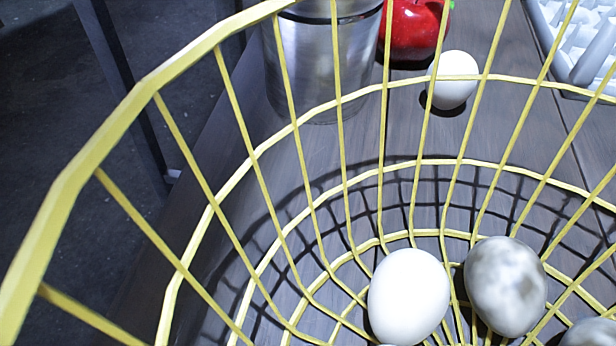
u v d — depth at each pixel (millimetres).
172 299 133
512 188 315
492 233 287
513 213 300
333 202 303
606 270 270
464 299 255
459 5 513
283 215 294
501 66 425
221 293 254
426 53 395
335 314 240
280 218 292
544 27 449
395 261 220
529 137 354
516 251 222
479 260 227
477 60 432
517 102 386
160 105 123
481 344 237
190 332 238
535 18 475
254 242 278
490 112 375
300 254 273
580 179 323
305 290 240
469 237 280
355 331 240
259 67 415
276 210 297
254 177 317
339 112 206
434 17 372
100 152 101
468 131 238
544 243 283
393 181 317
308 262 269
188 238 279
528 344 232
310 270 265
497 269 218
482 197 309
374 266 279
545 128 362
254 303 250
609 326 203
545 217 298
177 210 295
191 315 244
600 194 314
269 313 246
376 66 421
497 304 214
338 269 266
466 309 250
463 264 266
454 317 247
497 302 214
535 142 350
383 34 388
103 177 103
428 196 308
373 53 335
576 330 209
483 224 292
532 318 211
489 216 297
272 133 351
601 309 248
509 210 301
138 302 249
